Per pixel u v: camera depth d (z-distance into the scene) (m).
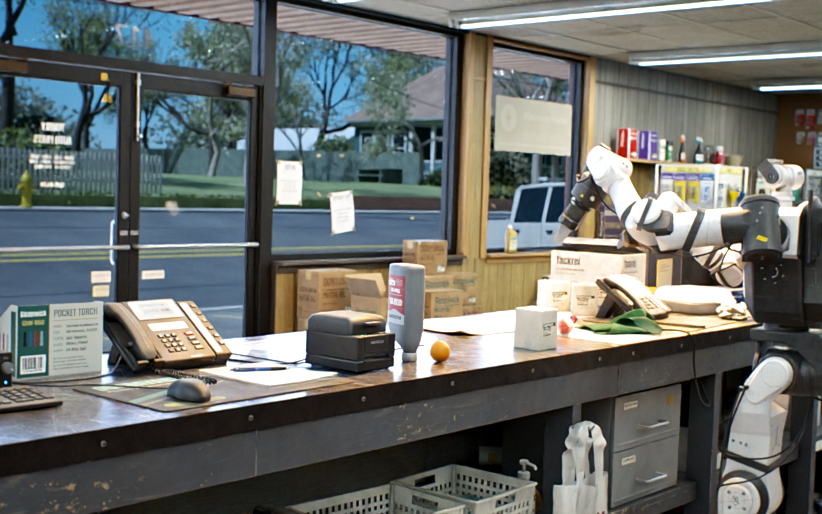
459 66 8.636
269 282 7.304
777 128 12.965
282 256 7.378
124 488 1.903
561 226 3.132
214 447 2.045
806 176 10.044
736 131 12.180
